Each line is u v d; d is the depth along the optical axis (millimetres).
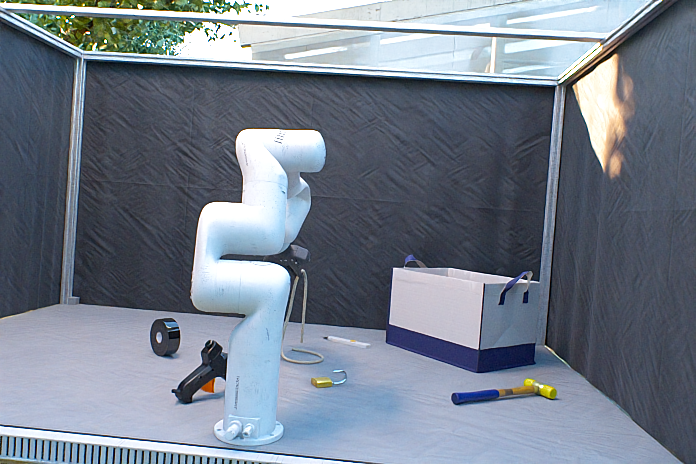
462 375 1592
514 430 1193
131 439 1017
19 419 1061
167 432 1051
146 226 2203
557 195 2076
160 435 1036
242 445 1016
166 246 2202
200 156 2182
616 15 2975
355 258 2150
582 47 3575
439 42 3021
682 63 1214
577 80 1943
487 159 2106
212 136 2184
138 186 2206
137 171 2206
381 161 2136
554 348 1989
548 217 2061
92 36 6224
